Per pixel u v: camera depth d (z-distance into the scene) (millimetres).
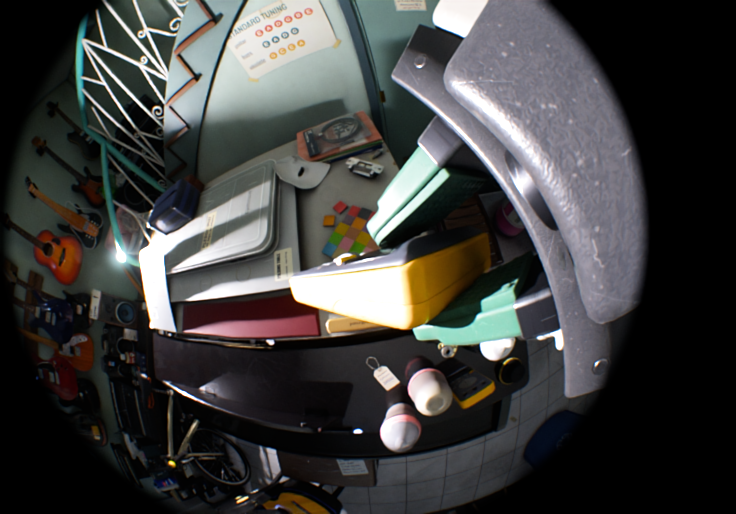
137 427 435
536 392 460
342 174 621
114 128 1096
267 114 858
